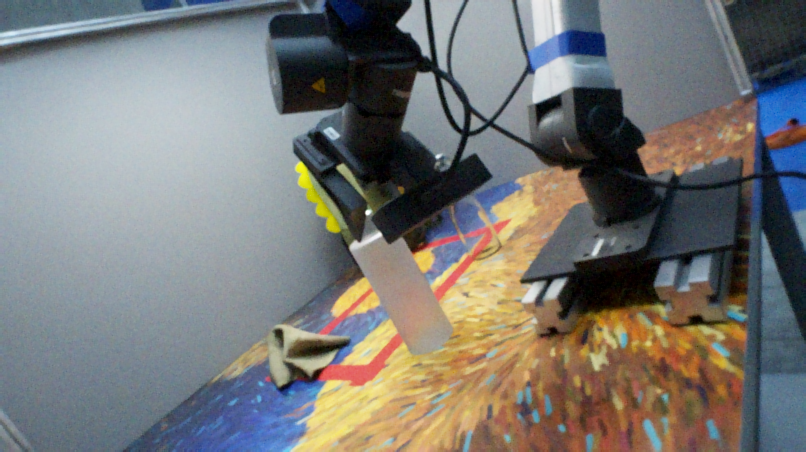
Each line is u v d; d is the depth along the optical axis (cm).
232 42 112.6
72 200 81.8
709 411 27.4
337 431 47.9
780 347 132.9
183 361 88.2
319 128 43.6
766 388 97.1
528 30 97.4
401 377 51.6
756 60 361.7
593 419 31.6
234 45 112.8
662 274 36.2
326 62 33.1
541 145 45.7
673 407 29.1
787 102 310.7
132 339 83.2
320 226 117.8
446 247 91.6
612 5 86.1
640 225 42.6
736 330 32.2
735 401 27.1
